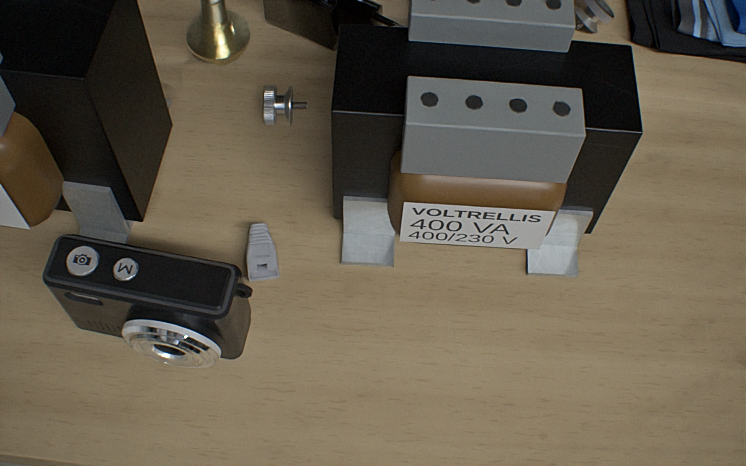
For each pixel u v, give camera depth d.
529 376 0.385
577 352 0.391
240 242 0.411
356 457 0.366
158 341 0.345
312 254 0.410
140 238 0.410
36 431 0.364
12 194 0.341
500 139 0.315
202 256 0.407
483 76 0.340
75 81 0.305
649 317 0.401
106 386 0.375
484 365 0.387
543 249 0.412
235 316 0.354
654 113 0.457
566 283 0.408
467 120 0.311
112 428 0.366
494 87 0.318
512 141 0.315
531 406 0.379
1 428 0.364
